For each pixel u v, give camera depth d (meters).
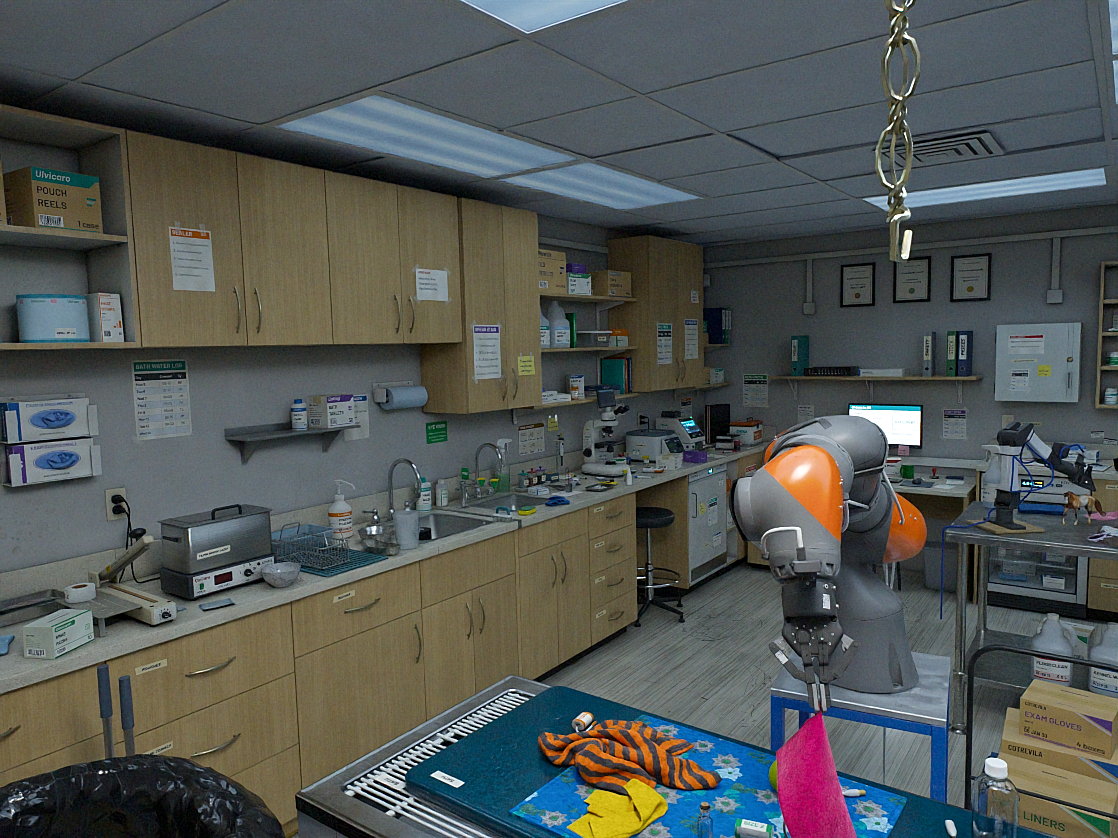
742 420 6.311
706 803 1.210
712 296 6.556
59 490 2.664
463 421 4.272
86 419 2.655
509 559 3.660
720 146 3.247
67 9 1.824
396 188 3.399
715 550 5.528
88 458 2.666
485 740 1.559
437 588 3.281
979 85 2.552
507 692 1.850
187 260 2.660
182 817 1.425
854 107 2.731
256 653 2.602
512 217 4.037
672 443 5.382
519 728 1.605
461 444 4.265
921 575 5.673
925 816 1.276
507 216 4.004
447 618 3.336
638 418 5.784
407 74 2.313
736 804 1.315
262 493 3.292
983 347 5.395
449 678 3.359
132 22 1.903
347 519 3.408
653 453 5.332
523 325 4.141
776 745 1.820
